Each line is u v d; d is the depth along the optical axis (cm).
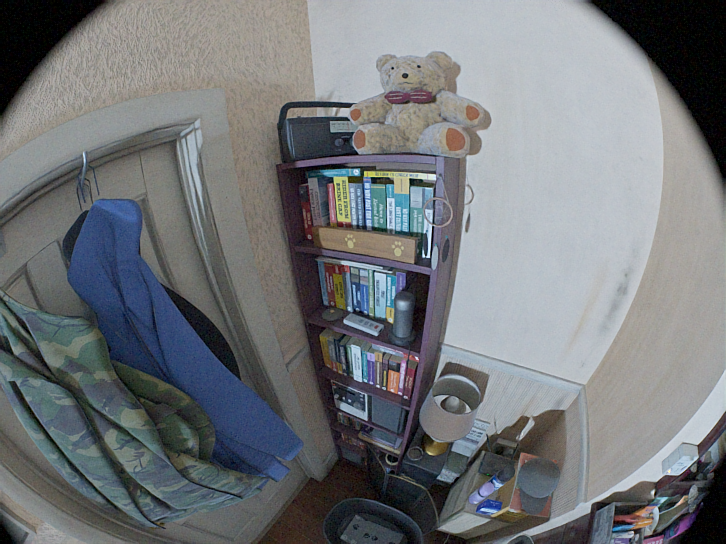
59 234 26.2
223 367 53.1
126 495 34.0
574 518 41.1
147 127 28.9
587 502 35.0
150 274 34.8
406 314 70.7
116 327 32.7
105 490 30.4
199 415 43.9
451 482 138.1
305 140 55.1
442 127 38.5
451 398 89.8
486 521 77.6
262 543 117.2
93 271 26.7
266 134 56.7
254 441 67.0
